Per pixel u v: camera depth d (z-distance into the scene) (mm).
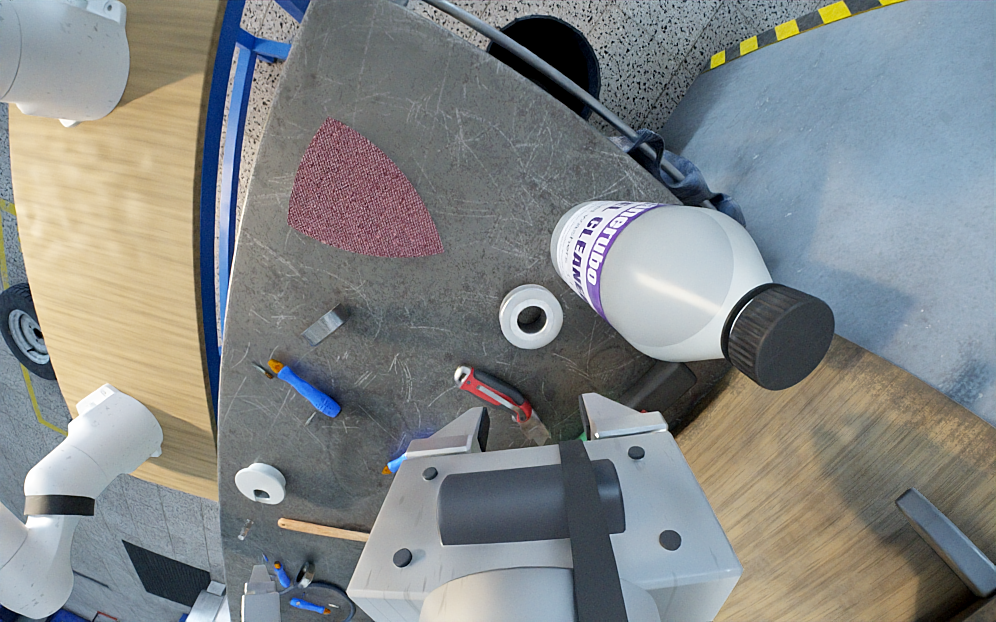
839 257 328
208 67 259
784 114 463
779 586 257
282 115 214
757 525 301
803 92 428
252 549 538
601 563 66
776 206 440
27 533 269
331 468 436
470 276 312
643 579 76
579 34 554
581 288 224
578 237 221
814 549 244
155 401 494
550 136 249
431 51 204
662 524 88
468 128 240
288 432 394
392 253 290
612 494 89
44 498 304
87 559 2036
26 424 1214
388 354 349
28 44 112
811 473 272
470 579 70
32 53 121
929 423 192
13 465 1364
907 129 257
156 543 1900
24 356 912
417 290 314
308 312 312
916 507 127
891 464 211
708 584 74
